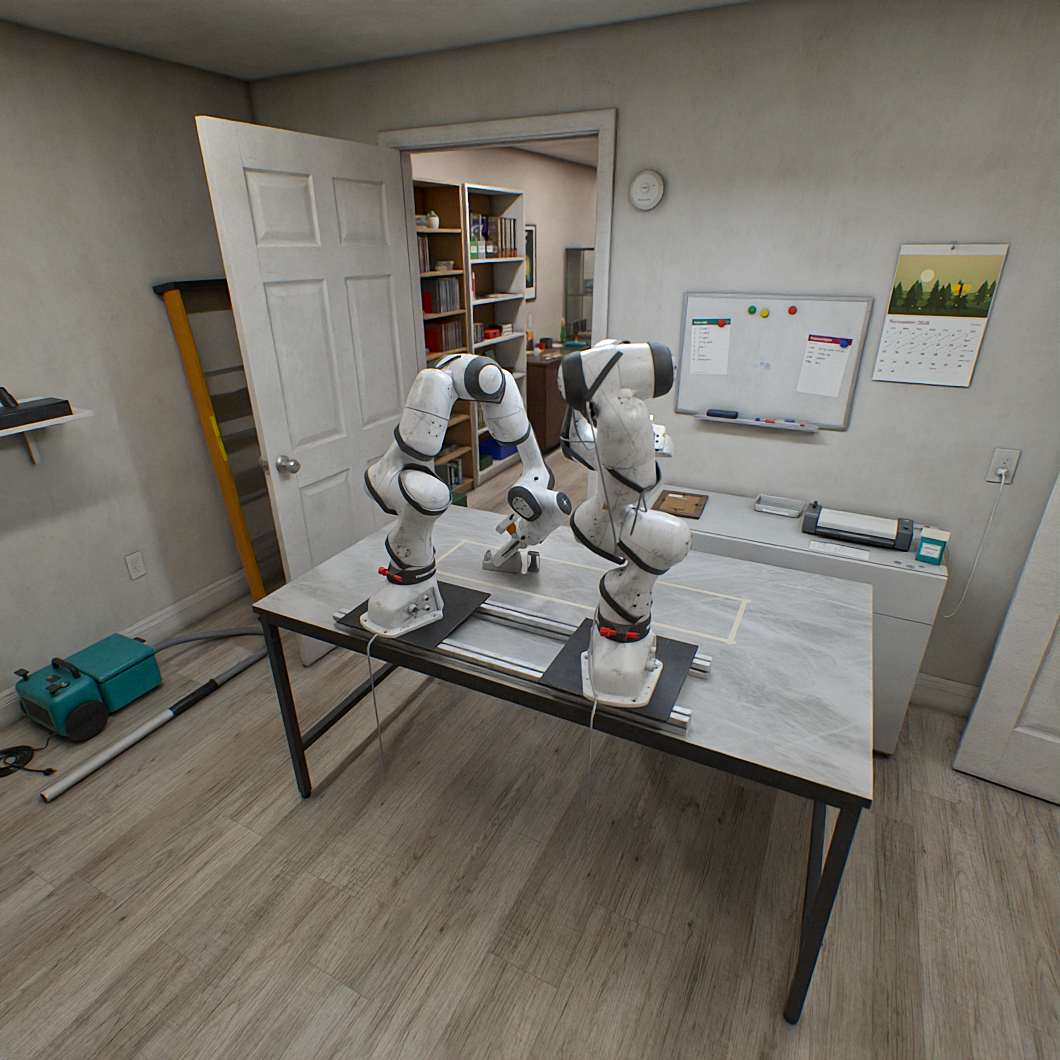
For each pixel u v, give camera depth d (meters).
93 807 2.080
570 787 2.142
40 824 2.020
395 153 2.599
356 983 1.580
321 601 1.809
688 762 2.241
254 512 3.310
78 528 2.543
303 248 2.299
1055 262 1.841
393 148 2.638
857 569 2.001
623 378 1.141
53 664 2.400
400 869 1.866
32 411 2.083
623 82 2.166
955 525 2.221
